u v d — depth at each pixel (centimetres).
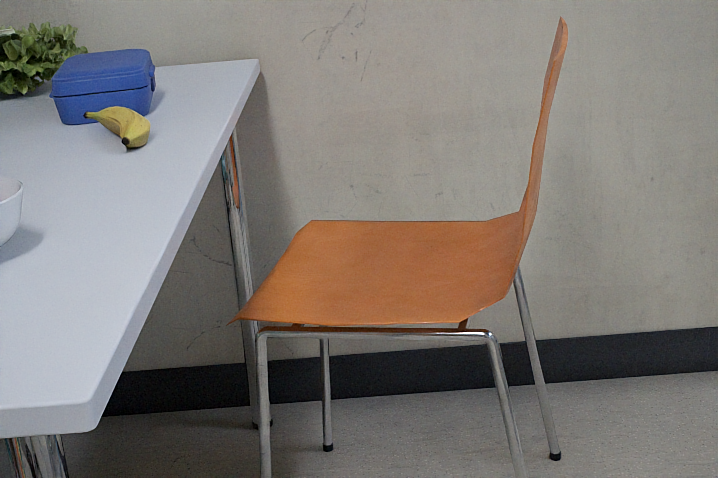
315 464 193.7
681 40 192.7
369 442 199.6
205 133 136.9
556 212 203.9
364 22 191.5
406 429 203.0
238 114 154.9
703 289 209.5
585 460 187.4
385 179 201.6
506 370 214.7
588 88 195.7
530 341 180.2
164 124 144.3
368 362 214.0
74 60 157.9
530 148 199.6
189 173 118.4
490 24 191.7
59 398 67.7
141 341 213.1
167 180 116.3
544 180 201.7
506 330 212.4
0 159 132.7
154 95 165.3
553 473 184.3
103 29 191.9
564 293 209.7
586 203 203.3
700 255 207.0
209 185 202.0
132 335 80.0
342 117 197.5
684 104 196.8
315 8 190.7
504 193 202.6
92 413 68.0
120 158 127.8
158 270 91.1
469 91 195.9
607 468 184.3
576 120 197.8
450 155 200.0
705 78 195.1
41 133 145.4
